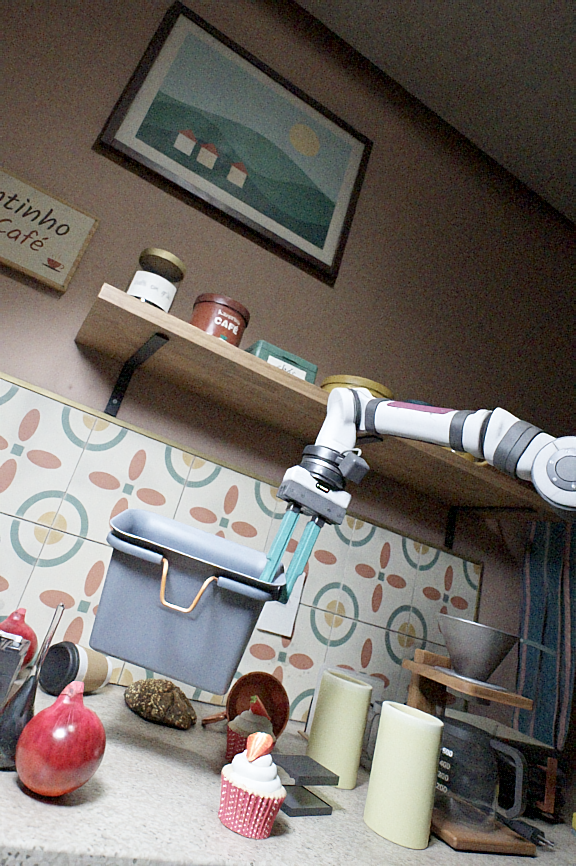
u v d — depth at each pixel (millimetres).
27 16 1038
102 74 1090
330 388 973
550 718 1159
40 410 884
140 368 976
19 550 823
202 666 564
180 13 1201
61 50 1057
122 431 940
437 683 803
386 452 1019
